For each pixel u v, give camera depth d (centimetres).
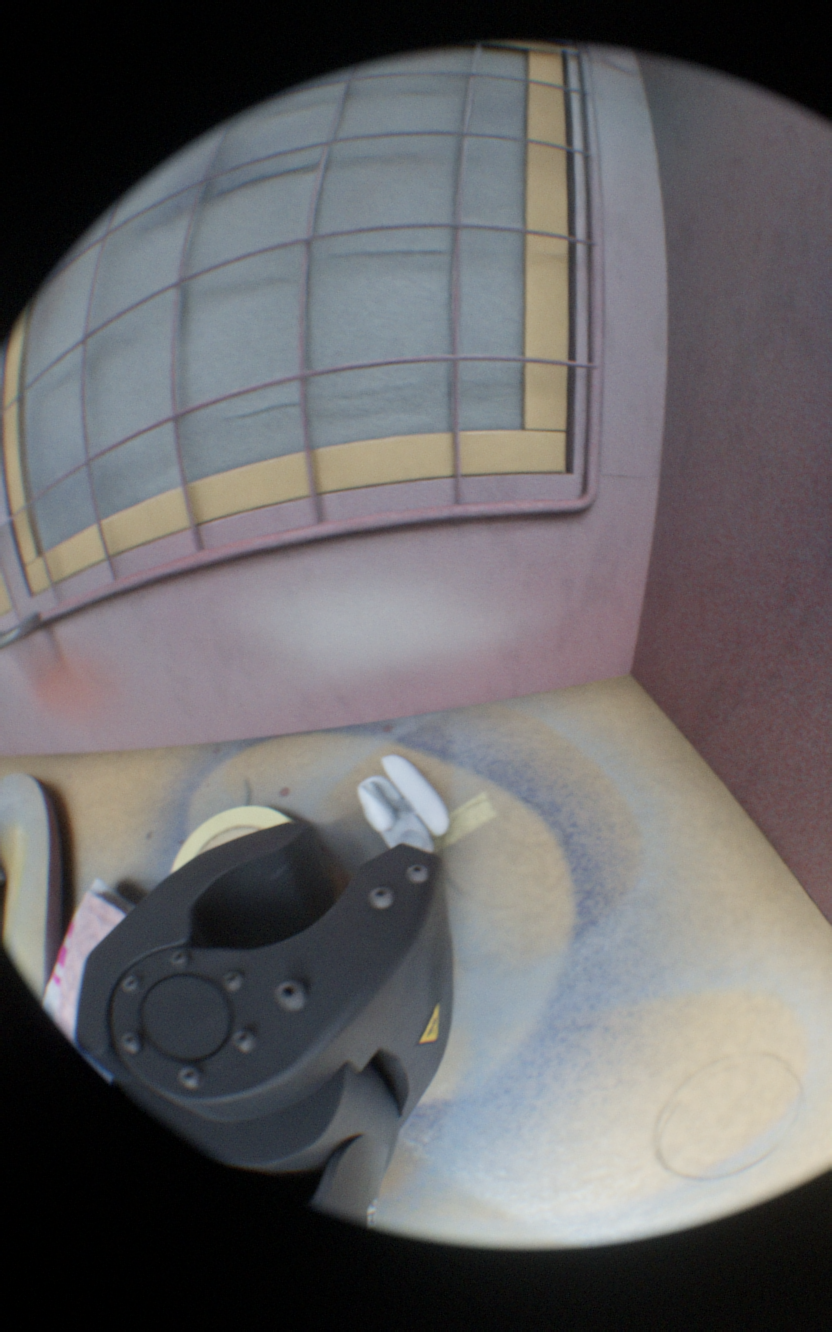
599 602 29.5
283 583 20.8
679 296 16.2
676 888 16.9
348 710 27.5
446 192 10.2
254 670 23.0
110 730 19.4
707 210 9.7
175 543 16.4
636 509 26.0
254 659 22.6
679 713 27.8
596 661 32.7
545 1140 5.1
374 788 18.9
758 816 19.5
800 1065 5.6
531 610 27.9
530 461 22.4
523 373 19.4
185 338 10.1
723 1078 6.7
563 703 31.4
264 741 25.6
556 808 22.3
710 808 21.5
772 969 11.3
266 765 23.5
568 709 30.7
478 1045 9.7
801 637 15.9
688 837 19.8
